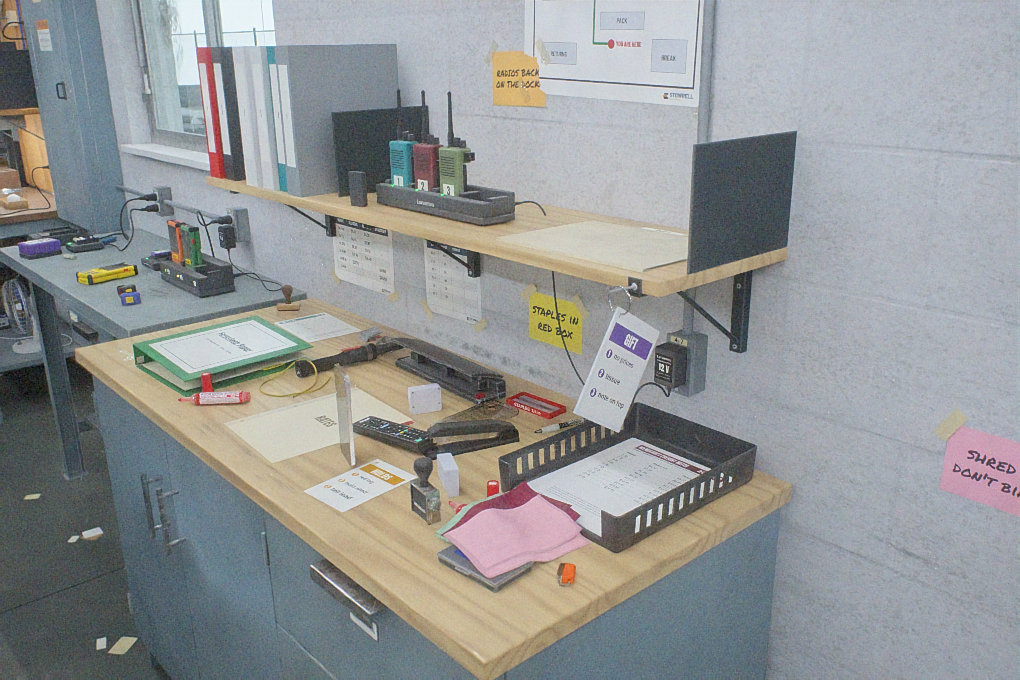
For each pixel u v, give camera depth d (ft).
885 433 4.198
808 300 4.351
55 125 11.690
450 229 4.895
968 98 3.600
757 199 4.094
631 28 4.789
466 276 6.381
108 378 6.293
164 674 7.694
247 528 5.102
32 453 11.935
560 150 5.403
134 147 10.579
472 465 4.855
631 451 4.948
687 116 4.650
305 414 5.553
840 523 4.492
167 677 7.657
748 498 4.461
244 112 6.340
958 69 3.605
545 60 5.324
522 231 4.813
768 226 4.205
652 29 4.687
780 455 4.677
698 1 4.443
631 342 3.920
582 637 3.754
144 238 10.740
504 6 5.495
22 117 12.477
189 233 8.297
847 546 4.491
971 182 3.662
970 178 3.662
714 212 3.898
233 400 5.699
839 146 4.058
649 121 4.845
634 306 5.227
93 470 11.427
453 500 4.488
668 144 4.782
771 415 4.665
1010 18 3.424
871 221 4.022
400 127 5.551
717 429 4.959
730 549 4.412
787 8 4.101
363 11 6.631
